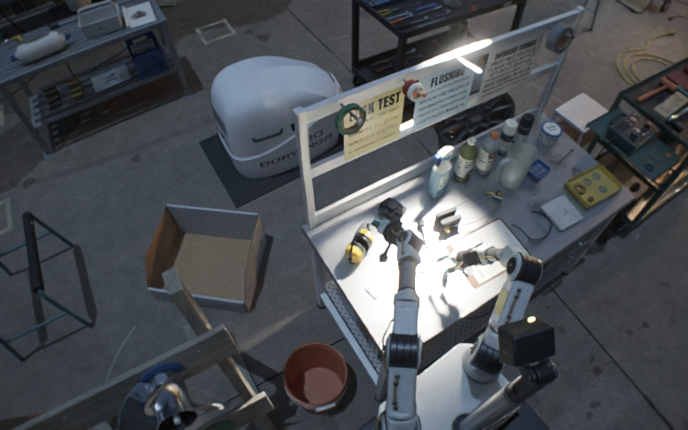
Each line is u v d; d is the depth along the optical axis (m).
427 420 1.283
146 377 1.310
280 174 3.158
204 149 3.318
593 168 2.102
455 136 3.231
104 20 2.951
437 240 1.902
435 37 3.838
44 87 3.883
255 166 3.019
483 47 1.653
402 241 1.234
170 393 1.243
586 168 2.131
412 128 1.798
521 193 2.043
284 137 2.921
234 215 2.639
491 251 1.460
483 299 1.738
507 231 1.916
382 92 1.546
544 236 1.857
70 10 4.663
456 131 3.327
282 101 2.714
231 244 2.838
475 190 2.056
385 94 1.560
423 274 1.809
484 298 1.740
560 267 2.480
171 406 1.236
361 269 1.828
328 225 1.955
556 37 1.723
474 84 2.898
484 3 3.052
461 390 1.332
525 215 1.969
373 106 1.574
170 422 1.306
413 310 1.093
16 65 2.868
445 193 2.047
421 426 1.273
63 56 2.897
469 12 2.878
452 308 1.720
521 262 1.219
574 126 3.113
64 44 2.925
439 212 1.896
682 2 4.731
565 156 2.167
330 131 3.133
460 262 1.617
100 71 3.579
